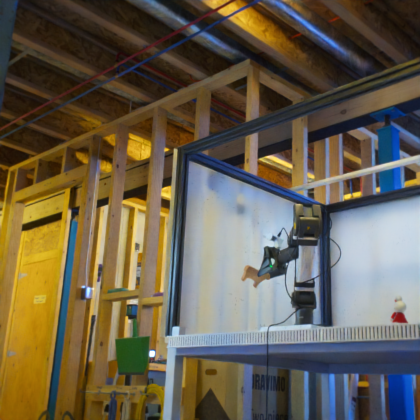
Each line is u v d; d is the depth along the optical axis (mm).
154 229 3827
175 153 2743
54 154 4954
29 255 6313
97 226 5878
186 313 2610
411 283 3002
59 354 5346
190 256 2686
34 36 3510
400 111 3520
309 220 2125
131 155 5152
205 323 2679
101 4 3258
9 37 1468
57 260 5559
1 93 1426
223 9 3192
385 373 2904
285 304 3099
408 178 5440
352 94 2116
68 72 4206
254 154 3380
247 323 2878
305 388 3328
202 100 3748
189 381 3271
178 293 2525
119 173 4233
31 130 5082
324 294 3280
